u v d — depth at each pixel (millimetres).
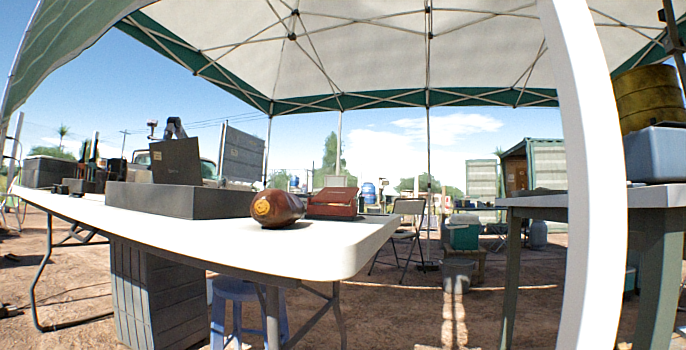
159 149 847
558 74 137
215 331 776
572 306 113
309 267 257
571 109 126
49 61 454
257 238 276
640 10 1305
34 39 659
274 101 3653
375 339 1272
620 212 103
